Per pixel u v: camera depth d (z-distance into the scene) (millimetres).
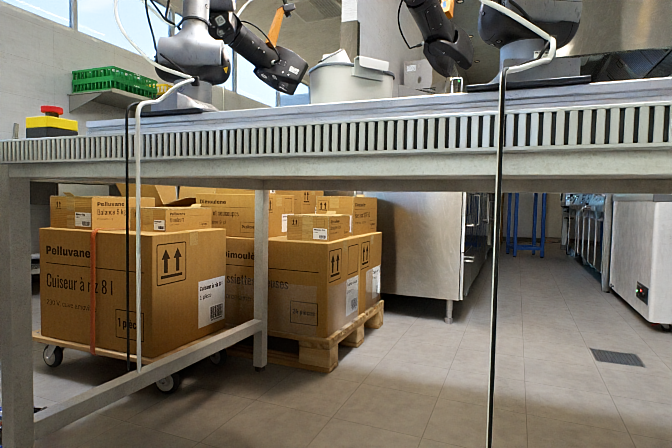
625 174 479
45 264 1748
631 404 1592
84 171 811
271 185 1766
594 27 3622
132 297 1575
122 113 4334
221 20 1045
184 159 685
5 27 3328
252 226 1986
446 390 1681
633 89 474
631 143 441
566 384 1758
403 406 1544
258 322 1785
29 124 906
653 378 1835
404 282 2665
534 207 6109
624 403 1599
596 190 1321
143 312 1558
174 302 1637
